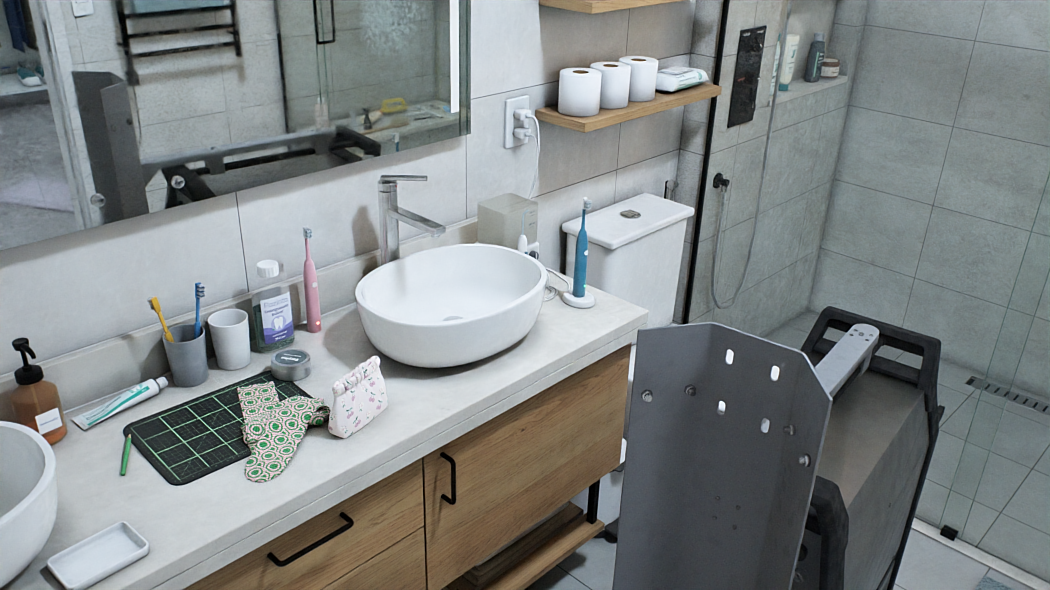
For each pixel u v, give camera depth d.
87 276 1.518
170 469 1.411
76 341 1.542
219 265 1.700
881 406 1.673
